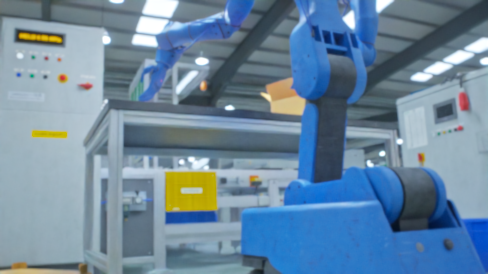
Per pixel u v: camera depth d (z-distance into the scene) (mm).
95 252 1892
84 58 2725
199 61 18929
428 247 1024
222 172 3442
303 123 1453
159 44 1803
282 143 2323
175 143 2196
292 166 3733
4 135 2444
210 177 3331
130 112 1507
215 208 3305
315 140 1397
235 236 3402
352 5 1636
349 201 1132
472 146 2854
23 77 2557
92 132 1853
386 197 1049
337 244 1046
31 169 2473
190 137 2052
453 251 1053
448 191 3022
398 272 951
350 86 1395
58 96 2622
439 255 1026
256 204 3515
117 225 1424
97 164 2630
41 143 2519
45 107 2580
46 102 2587
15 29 2577
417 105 3319
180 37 1744
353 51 1429
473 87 2861
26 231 2407
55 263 2442
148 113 1536
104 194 3013
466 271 1040
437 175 1137
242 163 4179
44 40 2636
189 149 2392
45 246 2434
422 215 1097
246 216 1347
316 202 1309
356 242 1015
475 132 2818
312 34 1364
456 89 2986
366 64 1639
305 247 1103
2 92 2495
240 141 2212
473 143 2848
